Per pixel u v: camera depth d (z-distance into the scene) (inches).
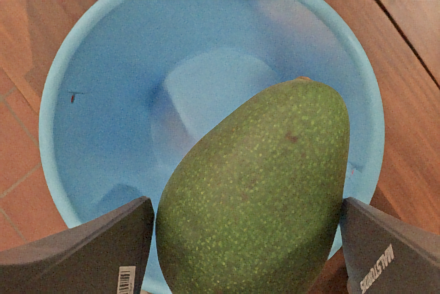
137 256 5.08
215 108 13.97
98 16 7.89
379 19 13.81
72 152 9.14
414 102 14.05
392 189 14.41
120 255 4.46
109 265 4.14
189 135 14.12
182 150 14.19
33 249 3.30
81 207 8.73
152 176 13.16
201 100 13.97
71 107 8.98
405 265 3.50
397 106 14.09
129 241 4.75
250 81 13.81
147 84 13.07
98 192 9.89
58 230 47.50
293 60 11.69
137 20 9.40
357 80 7.94
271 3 8.83
